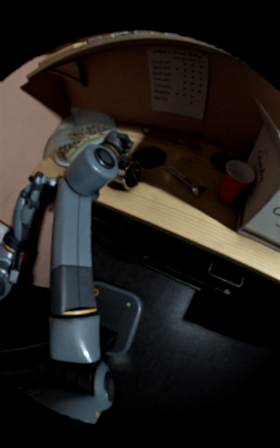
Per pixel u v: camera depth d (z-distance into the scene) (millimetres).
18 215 249
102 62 351
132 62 331
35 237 839
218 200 391
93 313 198
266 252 310
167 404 655
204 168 448
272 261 297
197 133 498
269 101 214
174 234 377
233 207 377
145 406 665
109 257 1293
